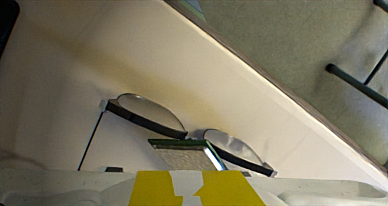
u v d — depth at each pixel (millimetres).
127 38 254
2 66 232
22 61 236
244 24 1002
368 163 395
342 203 146
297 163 366
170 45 267
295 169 369
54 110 264
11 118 254
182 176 89
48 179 155
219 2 946
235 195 79
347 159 382
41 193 141
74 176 164
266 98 318
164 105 293
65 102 263
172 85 286
